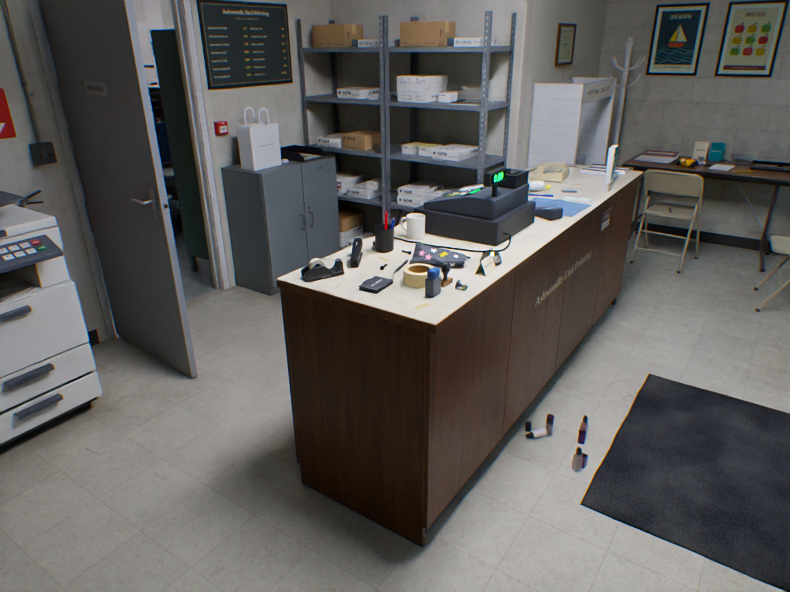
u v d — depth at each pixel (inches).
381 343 74.71
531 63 159.81
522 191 100.28
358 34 172.58
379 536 86.24
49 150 122.29
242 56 159.21
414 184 176.44
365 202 180.21
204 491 95.32
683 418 111.88
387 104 163.30
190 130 156.63
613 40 204.07
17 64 115.43
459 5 159.56
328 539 85.82
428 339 69.94
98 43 106.74
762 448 103.46
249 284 172.78
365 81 185.56
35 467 101.20
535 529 87.16
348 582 78.95
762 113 186.58
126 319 140.04
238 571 80.79
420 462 78.18
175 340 126.14
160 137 213.02
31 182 122.39
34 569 81.46
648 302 161.92
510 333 92.86
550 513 90.07
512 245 94.00
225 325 151.50
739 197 198.31
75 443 107.19
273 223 160.82
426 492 79.62
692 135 200.07
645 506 90.91
